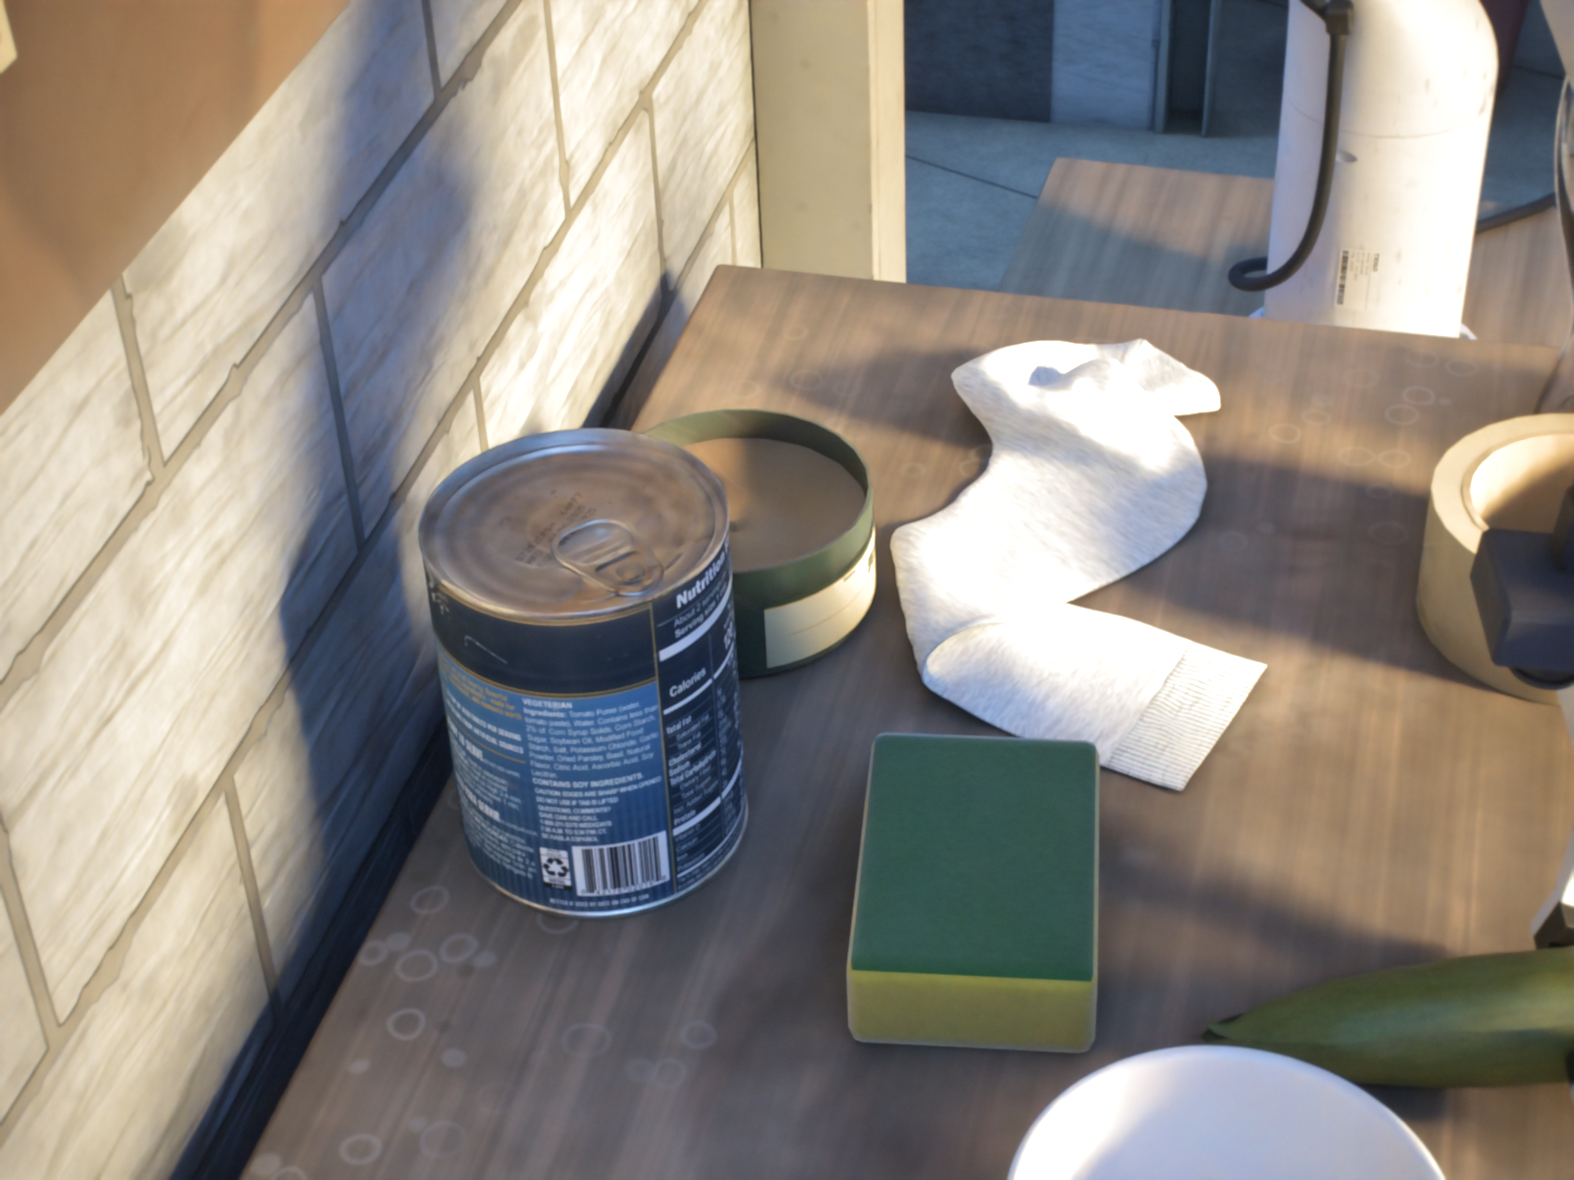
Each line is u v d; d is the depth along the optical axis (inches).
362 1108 28.84
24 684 24.28
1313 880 31.07
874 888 29.49
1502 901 30.71
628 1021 29.69
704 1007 29.81
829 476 35.57
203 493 27.36
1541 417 35.06
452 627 29.10
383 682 32.92
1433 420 38.23
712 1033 29.51
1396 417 38.32
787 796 32.48
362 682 32.24
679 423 35.87
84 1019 26.27
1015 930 28.92
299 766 30.68
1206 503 36.87
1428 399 38.64
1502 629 24.60
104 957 26.51
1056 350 38.63
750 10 45.91
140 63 23.93
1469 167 48.98
